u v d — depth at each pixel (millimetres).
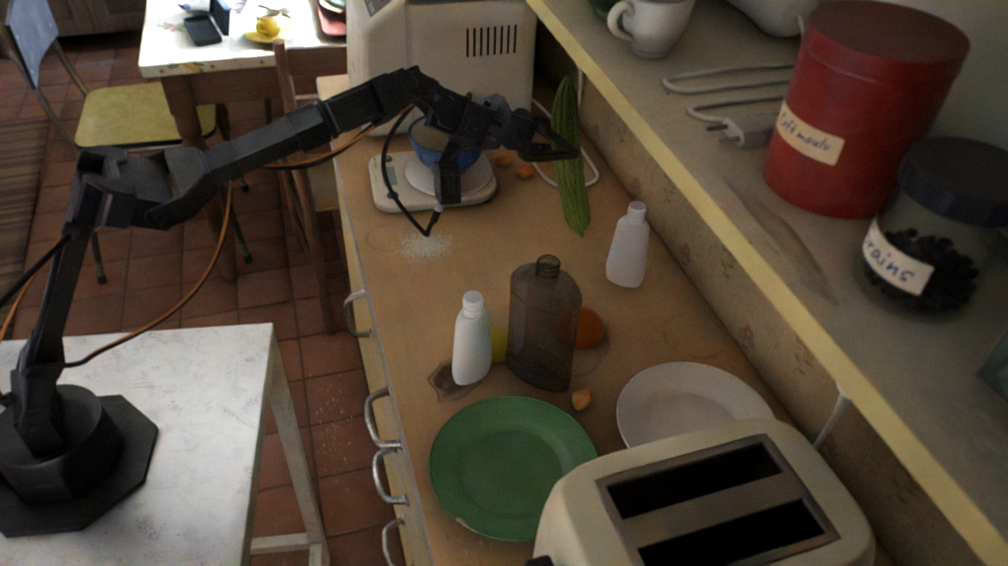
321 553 1528
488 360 922
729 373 926
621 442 869
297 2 2093
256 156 786
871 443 774
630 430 861
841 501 603
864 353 419
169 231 2510
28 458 859
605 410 904
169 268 2370
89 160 748
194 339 1118
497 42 1272
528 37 1286
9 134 2921
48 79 3279
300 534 1557
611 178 1281
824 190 503
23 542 869
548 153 865
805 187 510
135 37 3621
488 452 844
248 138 801
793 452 637
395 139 1355
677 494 653
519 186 1254
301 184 1838
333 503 1764
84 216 736
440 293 1051
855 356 417
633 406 889
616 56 695
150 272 2354
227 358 1091
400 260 1102
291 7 2065
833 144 482
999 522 342
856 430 794
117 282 2315
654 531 577
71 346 1100
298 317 2224
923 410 389
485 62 1291
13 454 862
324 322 2146
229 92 1944
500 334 958
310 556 1521
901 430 385
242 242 2348
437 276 1078
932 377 407
